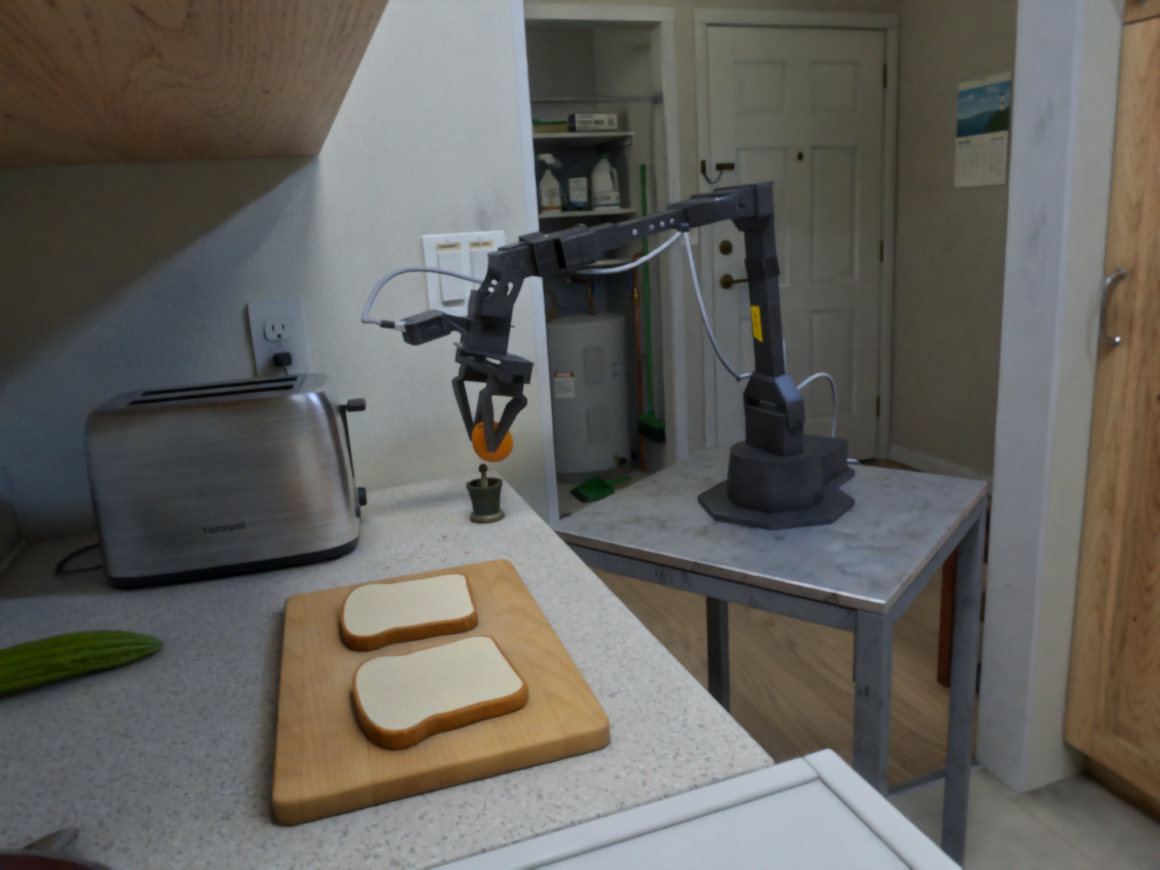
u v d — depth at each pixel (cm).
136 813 52.2
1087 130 148.6
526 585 82.5
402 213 111.9
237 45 45.2
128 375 104.7
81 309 101.4
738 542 106.5
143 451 83.9
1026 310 161.2
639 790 51.7
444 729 55.9
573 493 401.1
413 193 111.8
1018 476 168.5
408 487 117.1
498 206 116.0
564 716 56.9
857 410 414.9
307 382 93.9
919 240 385.1
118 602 84.3
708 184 361.7
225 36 43.1
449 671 61.1
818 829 47.7
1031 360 161.7
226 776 55.4
